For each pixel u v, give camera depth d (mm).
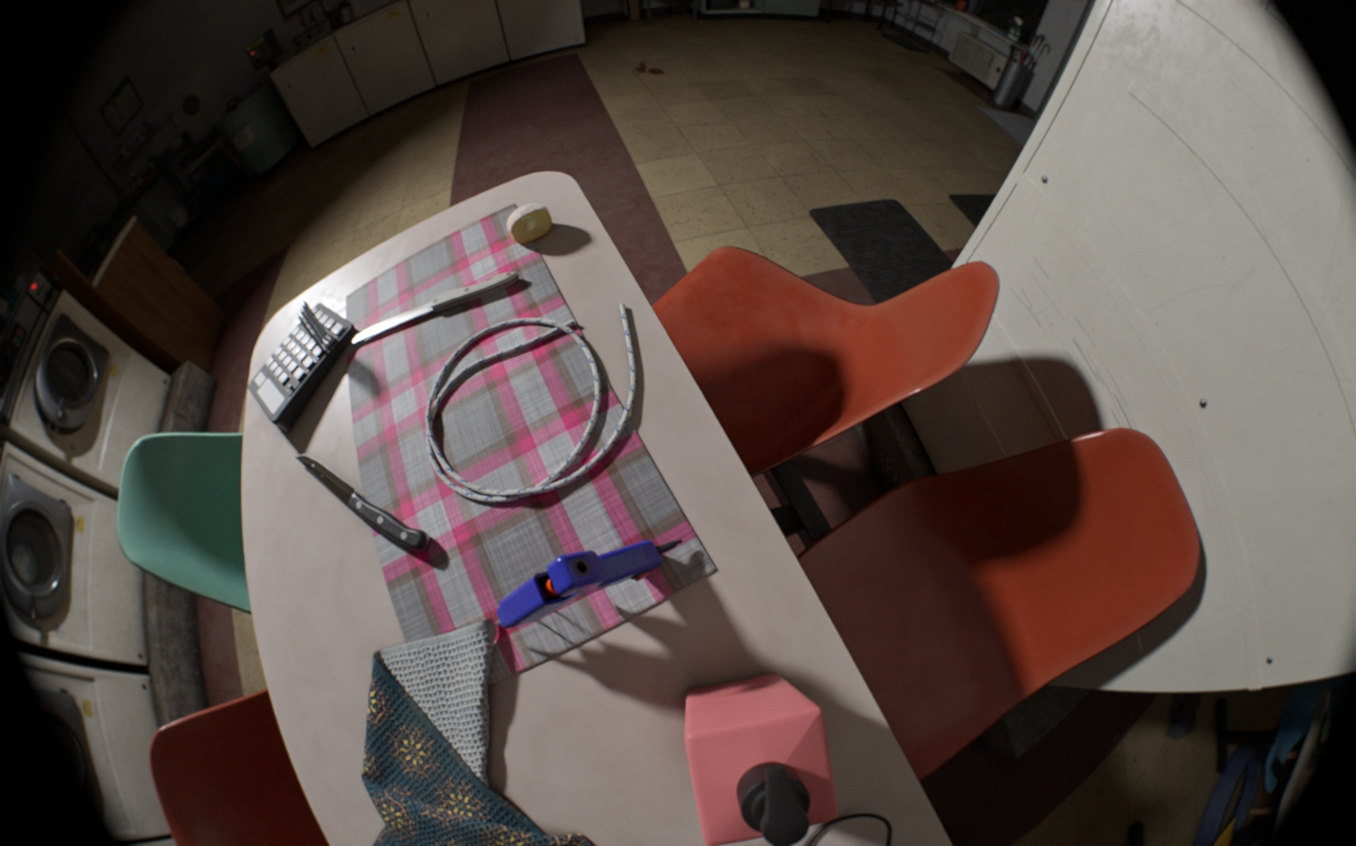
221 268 1694
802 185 1681
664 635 319
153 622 574
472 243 502
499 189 556
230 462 535
